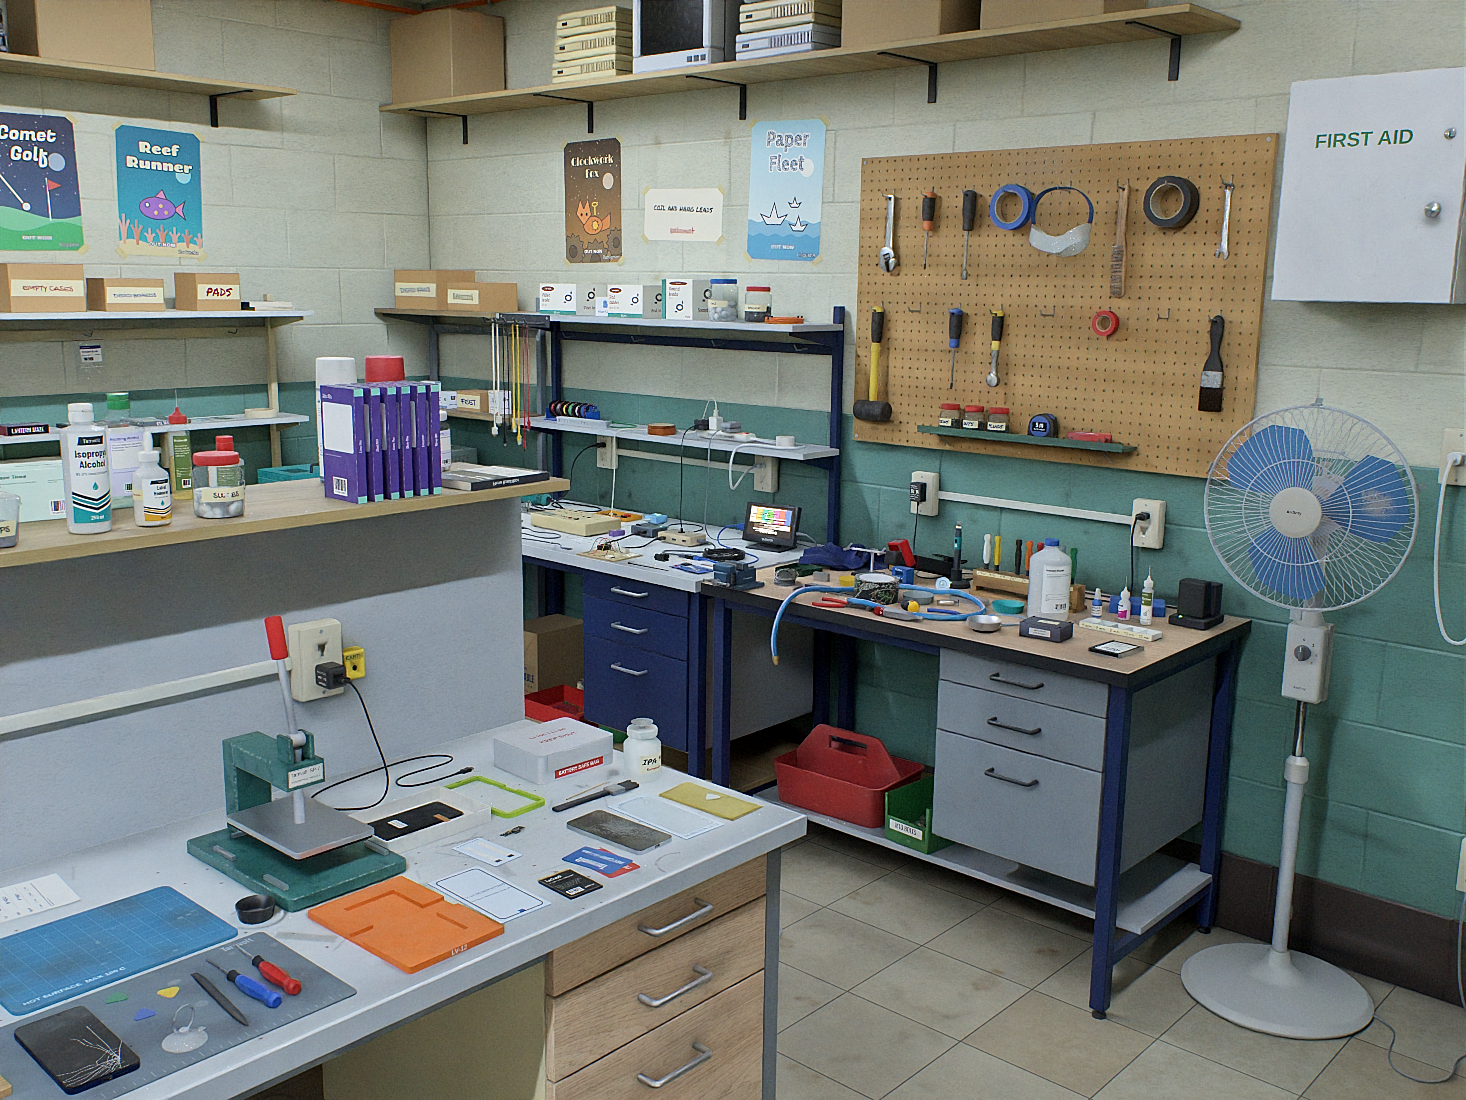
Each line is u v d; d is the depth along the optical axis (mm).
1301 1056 2879
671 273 4415
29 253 4188
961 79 3614
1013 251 3545
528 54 4727
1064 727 2962
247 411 4645
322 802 2075
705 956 1963
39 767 1845
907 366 3814
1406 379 2983
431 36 4671
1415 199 2788
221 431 4727
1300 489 2781
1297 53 3044
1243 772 3351
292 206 4806
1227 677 3280
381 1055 2052
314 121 4822
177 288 4417
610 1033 1836
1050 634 3048
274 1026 1454
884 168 3776
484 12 4852
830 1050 2876
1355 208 2866
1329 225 2905
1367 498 2766
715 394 4356
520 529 2407
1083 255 3416
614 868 1852
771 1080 2133
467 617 2347
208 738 2021
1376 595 3086
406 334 5226
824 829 4028
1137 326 3347
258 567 2042
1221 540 3309
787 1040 2912
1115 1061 2850
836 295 3983
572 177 4660
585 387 4763
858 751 3907
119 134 4334
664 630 3762
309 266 4886
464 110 4838
